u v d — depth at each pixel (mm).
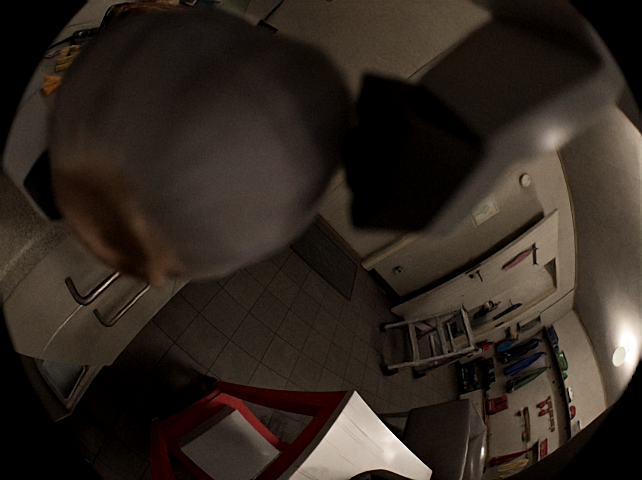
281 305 1188
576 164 754
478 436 674
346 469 140
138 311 374
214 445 306
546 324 1774
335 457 149
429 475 176
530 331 1930
